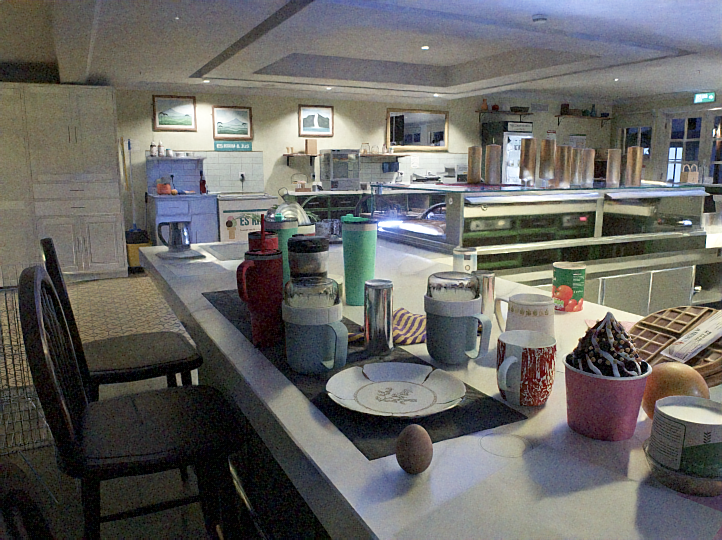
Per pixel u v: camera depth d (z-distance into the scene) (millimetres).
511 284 1645
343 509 591
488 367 973
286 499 1518
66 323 1492
